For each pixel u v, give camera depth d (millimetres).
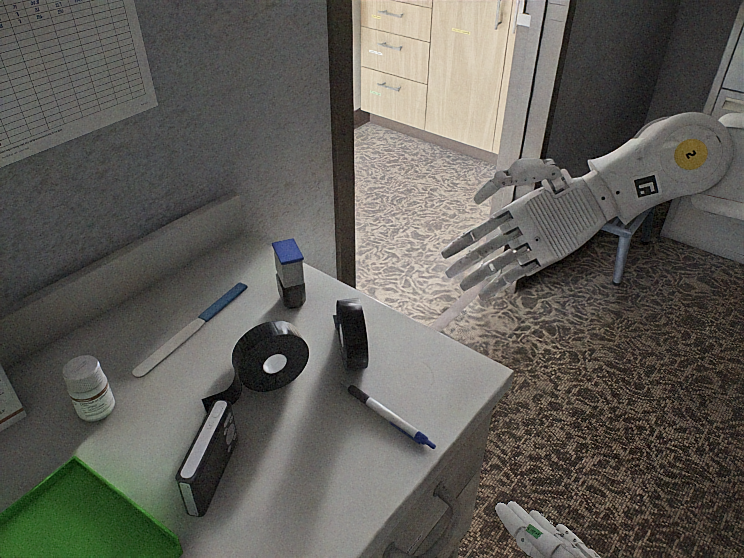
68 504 587
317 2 952
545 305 2227
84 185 763
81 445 662
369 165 3069
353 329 697
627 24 2136
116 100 752
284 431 676
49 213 742
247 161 965
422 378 738
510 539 1527
